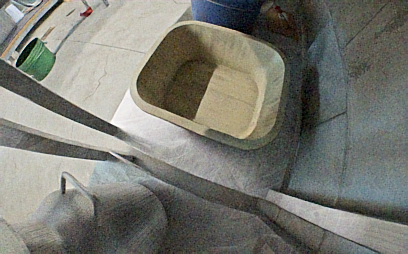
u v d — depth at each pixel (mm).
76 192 165
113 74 720
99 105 667
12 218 410
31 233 67
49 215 106
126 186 307
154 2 926
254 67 440
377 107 153
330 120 297
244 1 355
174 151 410
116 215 179
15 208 439
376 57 159
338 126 257
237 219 355
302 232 228
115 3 967
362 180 148
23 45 956
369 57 179
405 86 97
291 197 260
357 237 82
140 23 844
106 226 145
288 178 398
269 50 364
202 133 288
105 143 611
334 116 282
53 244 77
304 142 386
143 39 793
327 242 153
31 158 563
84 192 132
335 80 304
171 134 424
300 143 407
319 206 172
